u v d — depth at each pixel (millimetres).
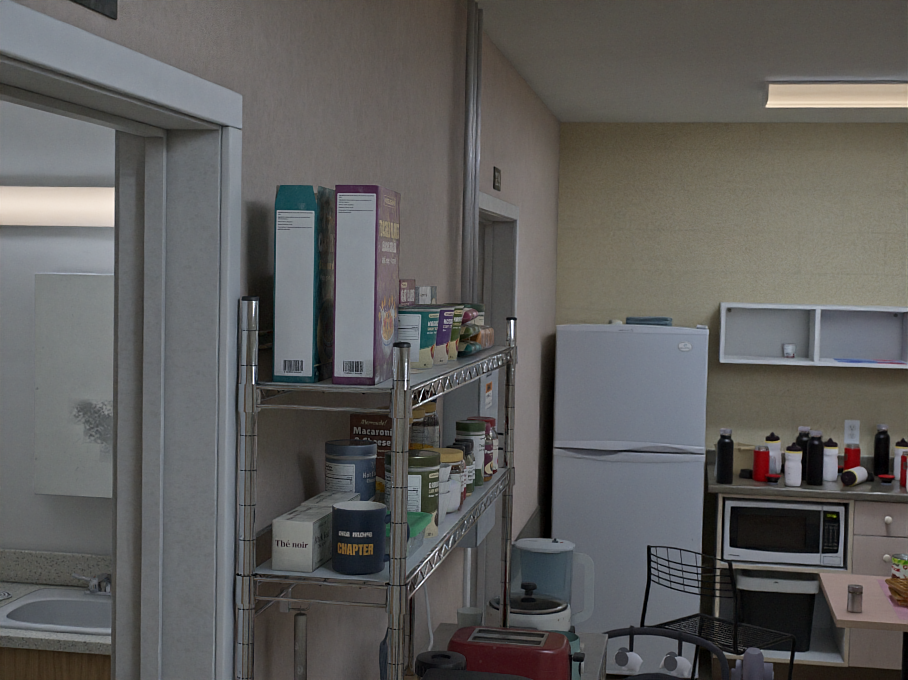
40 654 3531
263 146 2053
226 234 1873
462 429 2742
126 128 1754
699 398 5874
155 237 1873
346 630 2656
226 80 1883
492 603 3216
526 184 5316
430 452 2250
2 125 4050
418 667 2536
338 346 1925
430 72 3327
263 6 2033
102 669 3502
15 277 4066
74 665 3515
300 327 1935
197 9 1766
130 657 1923
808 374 6434
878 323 6355
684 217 6502
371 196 1908
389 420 2394
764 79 5022
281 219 1932
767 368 6466
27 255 4056
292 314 1936
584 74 4992
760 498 6038
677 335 5866
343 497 2168
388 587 1886
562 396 5980
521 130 5112
